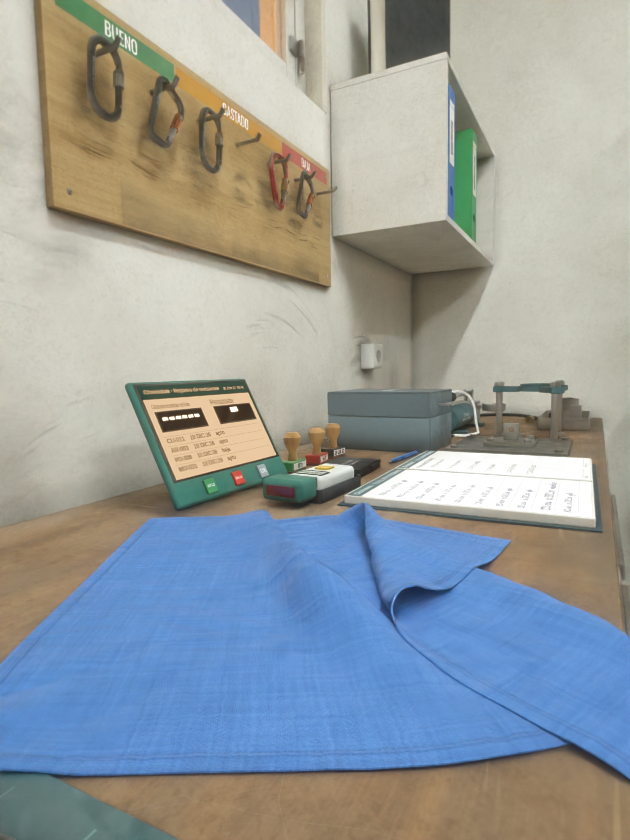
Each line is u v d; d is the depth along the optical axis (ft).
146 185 2.789
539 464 2.997
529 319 6.359
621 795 0.744
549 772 0.789
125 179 2.665
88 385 2.563
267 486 2.334
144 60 2.752
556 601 1.257
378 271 5.887
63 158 2.356
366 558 1.669
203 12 3.221
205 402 2.630
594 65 5.824
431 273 6.837
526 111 6.169
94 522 2.171
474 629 1.197
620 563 2.534
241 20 3.900
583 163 5.957
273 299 4.001
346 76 5.024
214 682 1.022
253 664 1.076
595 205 5.942
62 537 1.979
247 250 3.604
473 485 2.498
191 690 0.999
